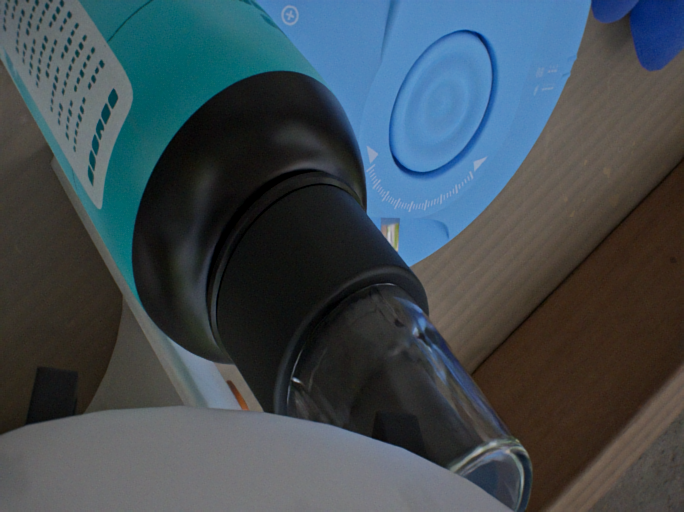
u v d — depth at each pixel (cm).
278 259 16.0
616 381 37.9
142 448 8.1
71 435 8.4
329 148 17.3
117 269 24.5
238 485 7.8
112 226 17.8
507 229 37.5
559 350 39.1
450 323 38.0
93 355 30.2
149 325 23.5
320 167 17.2
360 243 16.1
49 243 27.9
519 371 39.2
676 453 238.1
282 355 15.6
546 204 38.0
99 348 30.2
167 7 18.3
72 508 7.5
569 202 38.7
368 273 15.7
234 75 17.2
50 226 27.7
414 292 16.4
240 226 16.5
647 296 39.0
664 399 37.6
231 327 16.5
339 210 16.5
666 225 40.1
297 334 15.5
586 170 38.4
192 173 16.7
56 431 8.5
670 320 38.3
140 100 17.5
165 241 16.9
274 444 8.4
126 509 7.5
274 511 7.6
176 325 17.5
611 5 32.8
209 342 17.6
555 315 39.8
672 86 39.0
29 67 20.0
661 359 37.7
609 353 38.5
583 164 38.2
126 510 7.5
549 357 39.1
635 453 38.1
